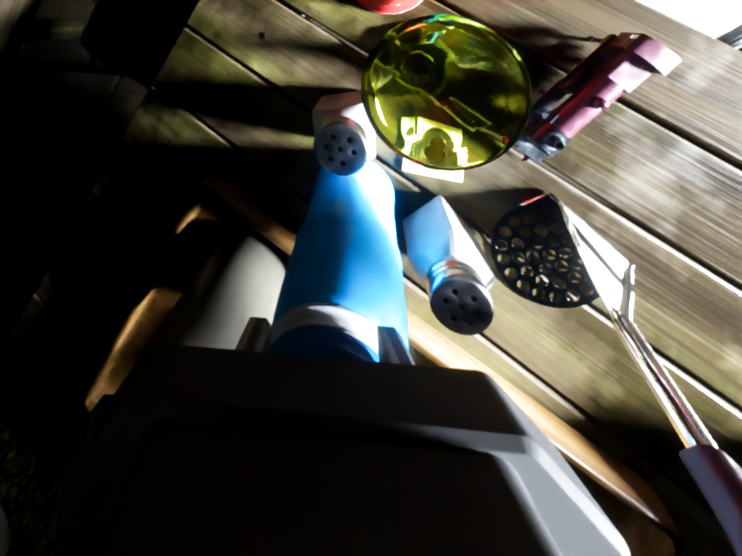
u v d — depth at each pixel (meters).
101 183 0.434
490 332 0.323
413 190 0.342
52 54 1.374
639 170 0.297
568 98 0.285
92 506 0.082
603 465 0.282
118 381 0.416
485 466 0.074
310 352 0.152
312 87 0.369
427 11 0.341
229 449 0.077
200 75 0.402
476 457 0.076
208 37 0.400
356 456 0.076
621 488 0.271
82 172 1.331
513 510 0.065
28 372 1.382
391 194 0.321
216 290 0.291
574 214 0.301
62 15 1.364
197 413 0.085
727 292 0.281
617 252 0.294
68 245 0.446
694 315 0.286
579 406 0.306
